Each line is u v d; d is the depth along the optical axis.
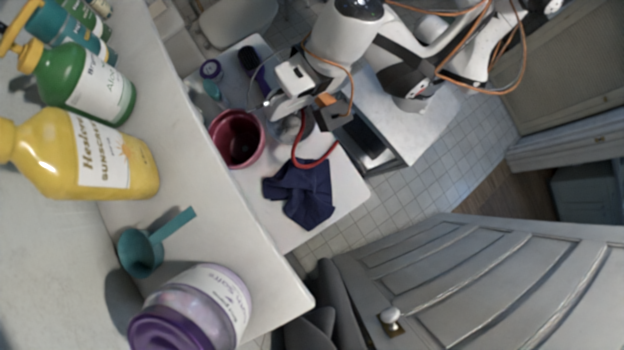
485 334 0.351
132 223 0.242
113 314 0.177
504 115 1.573
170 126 0.250
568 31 0.631
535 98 1.212
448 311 0.513
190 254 0.241
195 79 0.675
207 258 0.242
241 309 0.194
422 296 0.643
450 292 0.595
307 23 1.594
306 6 1.589
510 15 0.318
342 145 1.396
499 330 0.335
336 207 0.655
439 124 0.852
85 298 0.153
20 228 0.109
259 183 0.657
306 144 0.665
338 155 0.664
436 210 1.517
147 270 0.231
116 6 0.264
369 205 1.515
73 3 0.154
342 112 0.456
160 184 0.246
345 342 0.470
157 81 0.254
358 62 1.576
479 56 0.439
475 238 0.865
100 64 0.174
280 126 0.658
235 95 0.672
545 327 0.249
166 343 0.121
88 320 0.141
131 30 0.260
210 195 0.246
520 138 1.563
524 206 1.526
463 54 0.465
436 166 1.536
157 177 0.238
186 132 0.250
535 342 0.242
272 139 0.665
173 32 0.761
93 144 0.143
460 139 1.551
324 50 0.320
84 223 0.207
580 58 0.647
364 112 0.850
